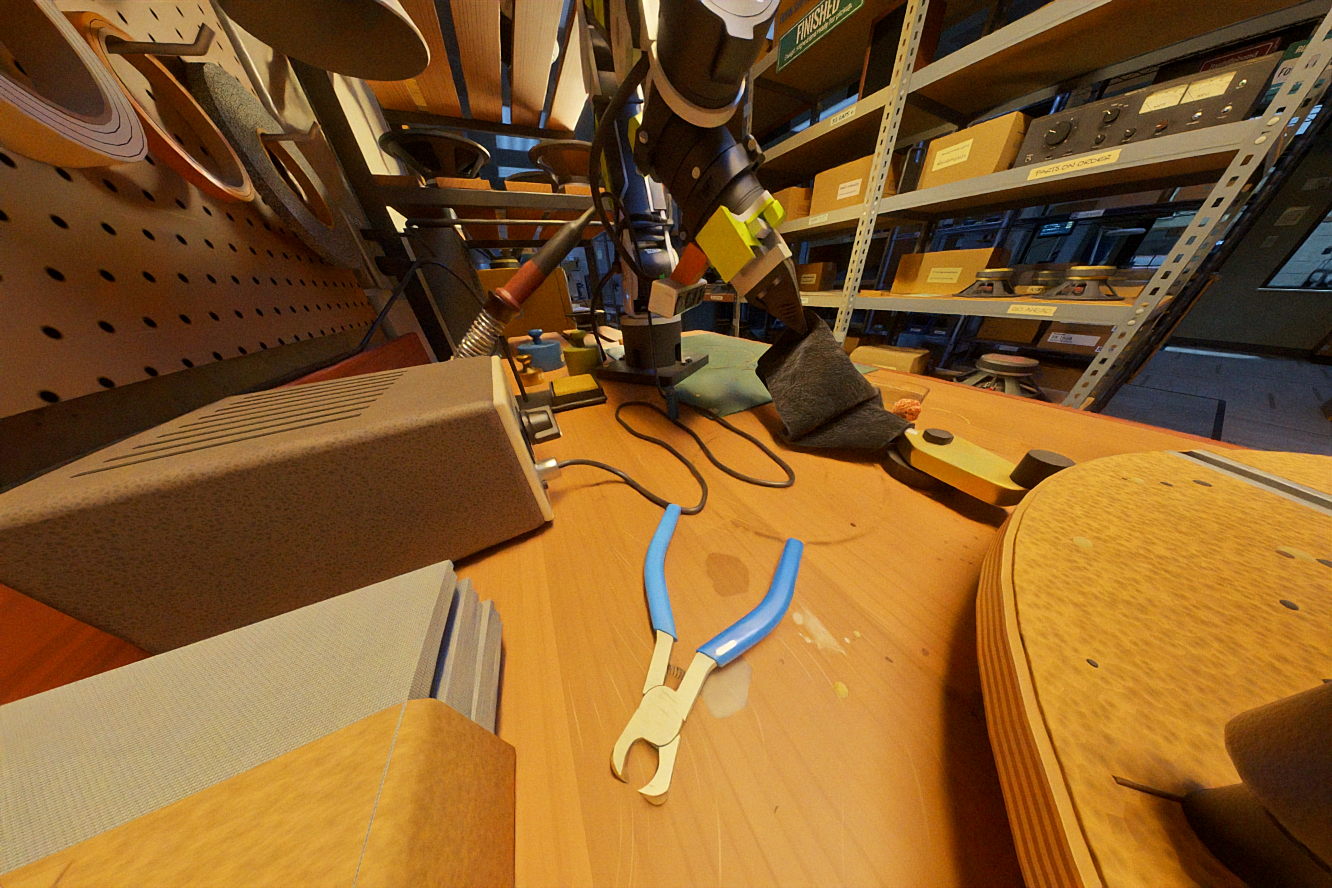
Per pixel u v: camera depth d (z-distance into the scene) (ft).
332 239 1.049
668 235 1.132
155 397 0.551
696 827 0.240
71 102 0.411
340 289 1.190
